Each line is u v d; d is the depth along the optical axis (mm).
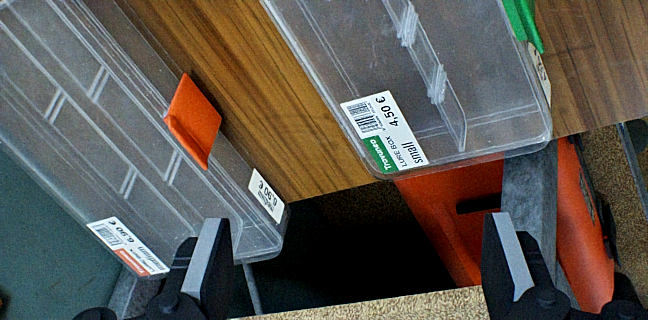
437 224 778
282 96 511
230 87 518
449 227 790
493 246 192
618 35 402
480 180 709
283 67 490
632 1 383
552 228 474
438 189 735
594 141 811
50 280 650
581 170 747
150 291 704
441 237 793
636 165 856
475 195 727
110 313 169
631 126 1346
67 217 679
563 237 742
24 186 643
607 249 806
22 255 629
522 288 172
